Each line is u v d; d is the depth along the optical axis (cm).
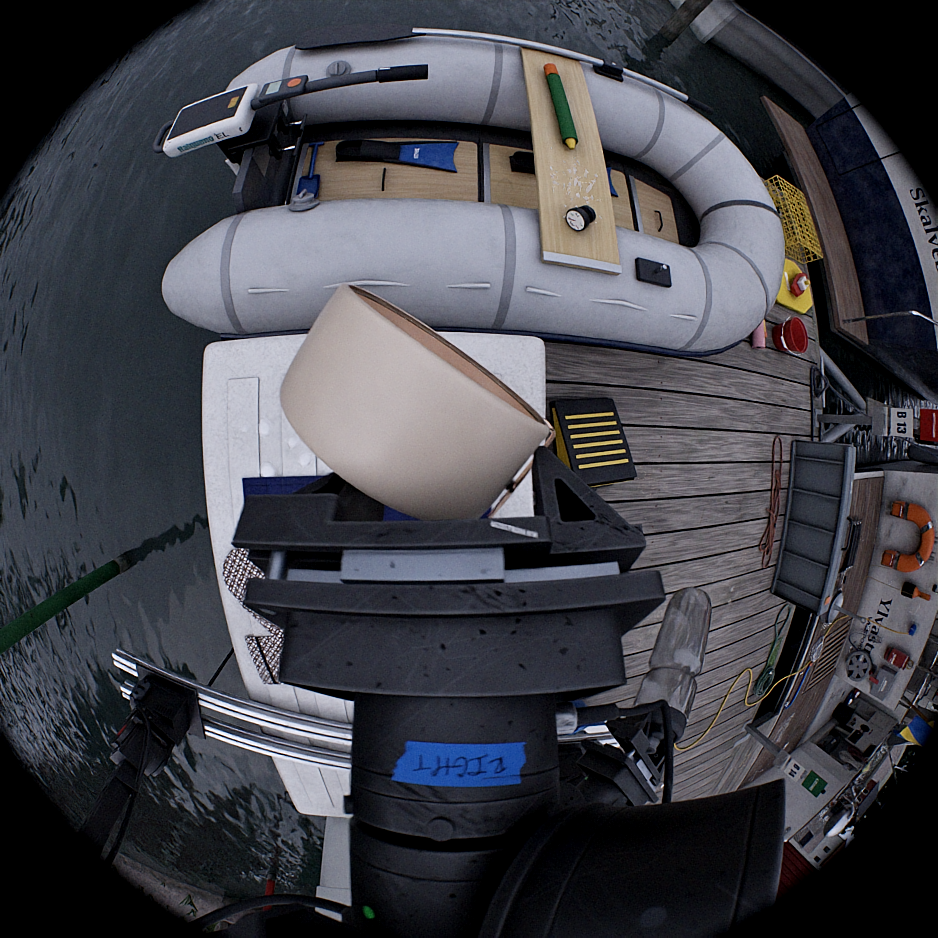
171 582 140.5
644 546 11.2
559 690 7.0
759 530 133.6
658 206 108.8
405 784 6.2
